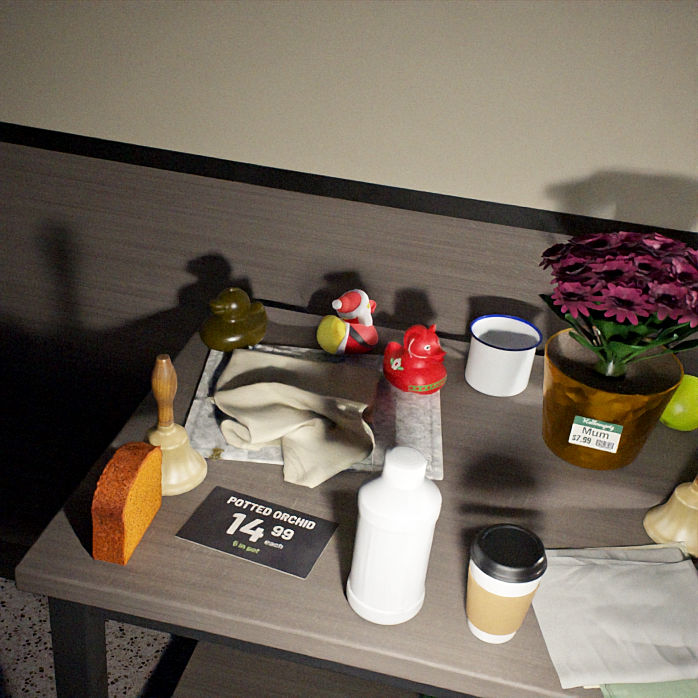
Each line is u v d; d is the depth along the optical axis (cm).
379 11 120.7
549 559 100.3
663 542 104.2
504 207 129.8
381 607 90.1
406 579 88.4
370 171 131.7
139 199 141.7
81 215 145.3
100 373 160.4
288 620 91.7
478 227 132.1
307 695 148.1
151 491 99.6
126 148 137.8
